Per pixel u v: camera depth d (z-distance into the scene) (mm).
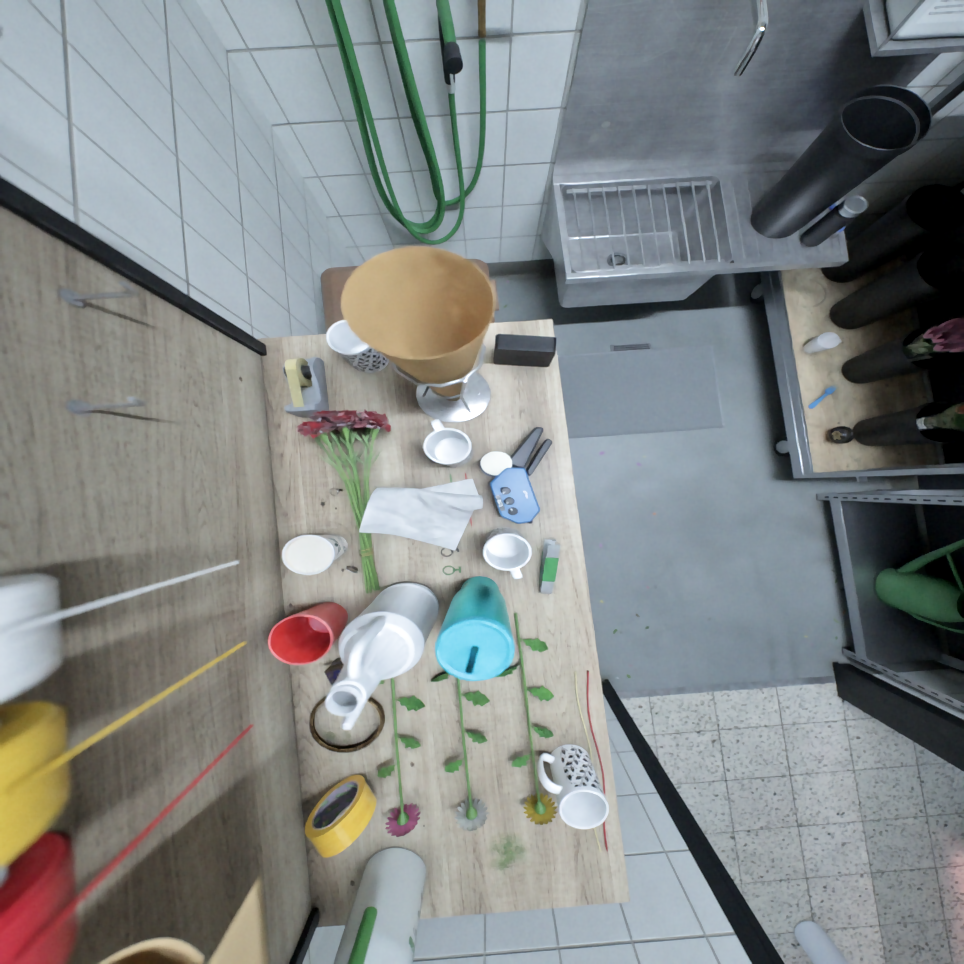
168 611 408
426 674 624
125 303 402
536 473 643
